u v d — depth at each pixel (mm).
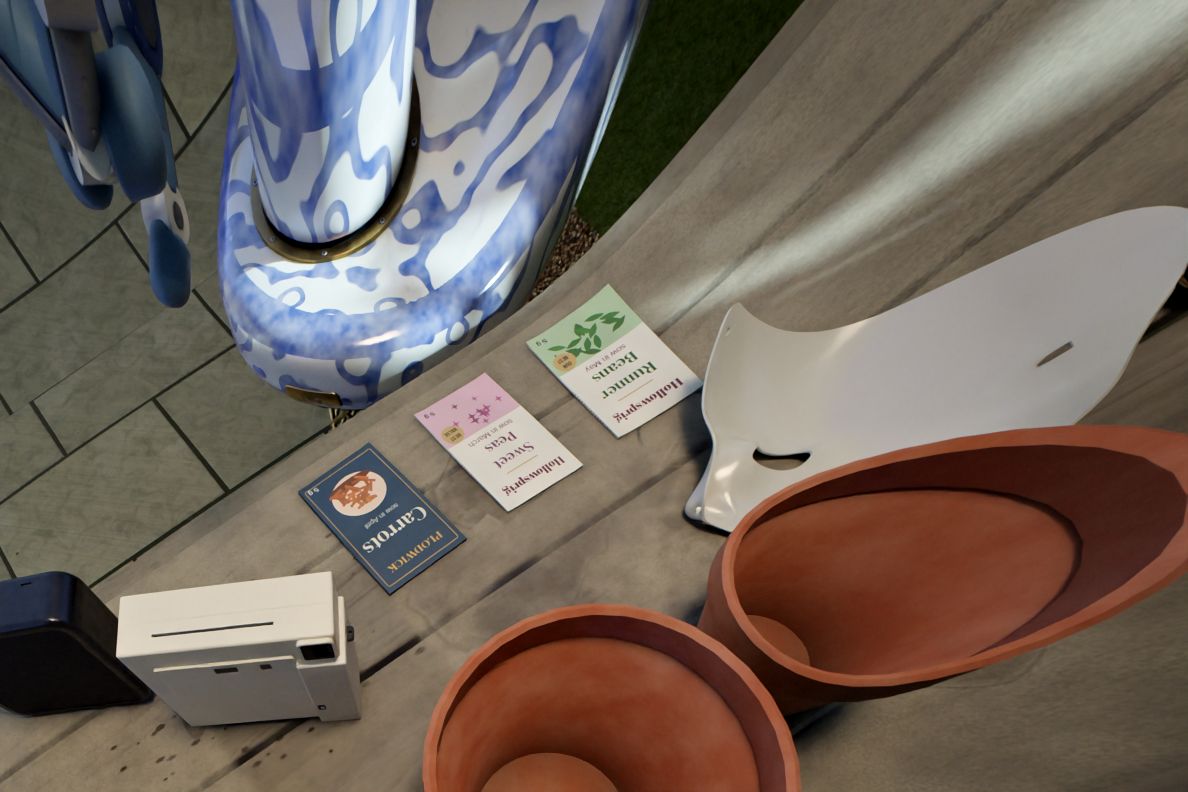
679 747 324
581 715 361
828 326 454
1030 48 469
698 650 279
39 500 1699
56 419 1771
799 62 501
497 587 461
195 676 371
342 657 354
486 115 557
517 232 539
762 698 263
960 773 372
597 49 549
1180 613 382
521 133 546
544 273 1606
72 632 364
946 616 328
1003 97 466
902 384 418
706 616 355
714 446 419
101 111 267
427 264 542
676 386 463
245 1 498
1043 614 303
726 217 489
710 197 495
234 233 590
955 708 380
